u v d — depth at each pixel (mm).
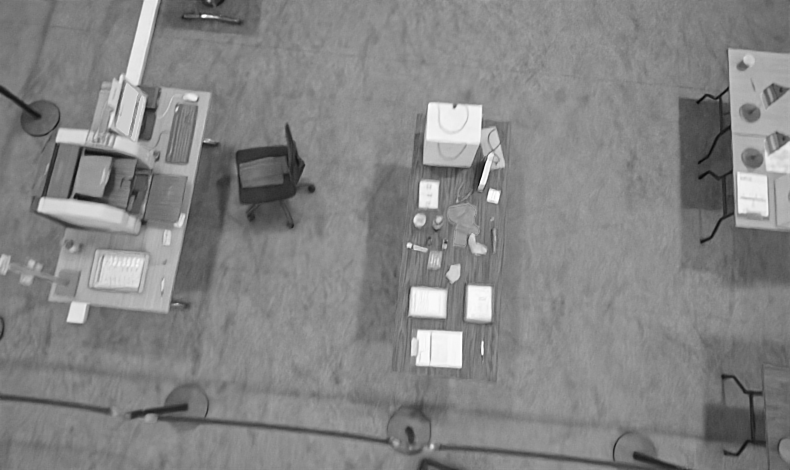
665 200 4745
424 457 4255
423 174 3982
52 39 5064
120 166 3635
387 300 4530
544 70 5023
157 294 3803
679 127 4903
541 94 4968
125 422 4300
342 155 4822
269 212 4697
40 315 4485
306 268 4587
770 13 5176
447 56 5051
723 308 4535
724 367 4426
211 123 4882
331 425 4304
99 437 4273
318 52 5051
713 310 4531
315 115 4908
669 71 5030
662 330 4491
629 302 4541
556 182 4777
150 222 3920
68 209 3419
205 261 4596
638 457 4146
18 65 5001
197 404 4302
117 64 5009
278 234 4653
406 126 4890
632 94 4974
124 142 3595
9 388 4352
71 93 4940
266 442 4273
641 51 5074
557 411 4340
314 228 4667
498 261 3837
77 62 5011
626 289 4566
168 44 5058
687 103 4957
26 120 4845
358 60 5035
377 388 4369
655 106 4948
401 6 5167
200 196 4726
